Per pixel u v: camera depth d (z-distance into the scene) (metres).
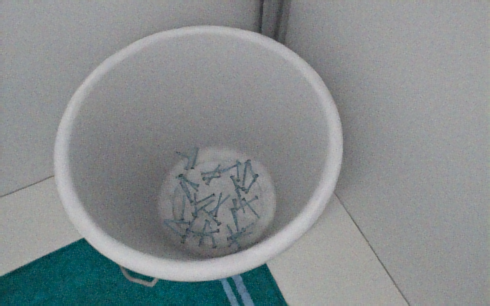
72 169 0.288
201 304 0.474
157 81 0.403
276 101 0.409
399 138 0.345
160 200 0.543
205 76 0.424
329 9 0.364
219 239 0.514
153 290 0.483
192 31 0.364
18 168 0.515
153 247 0.338
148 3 0.376
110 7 0.357
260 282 0.489
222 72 0.416
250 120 0.488
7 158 0.485
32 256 0.510
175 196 0.548
